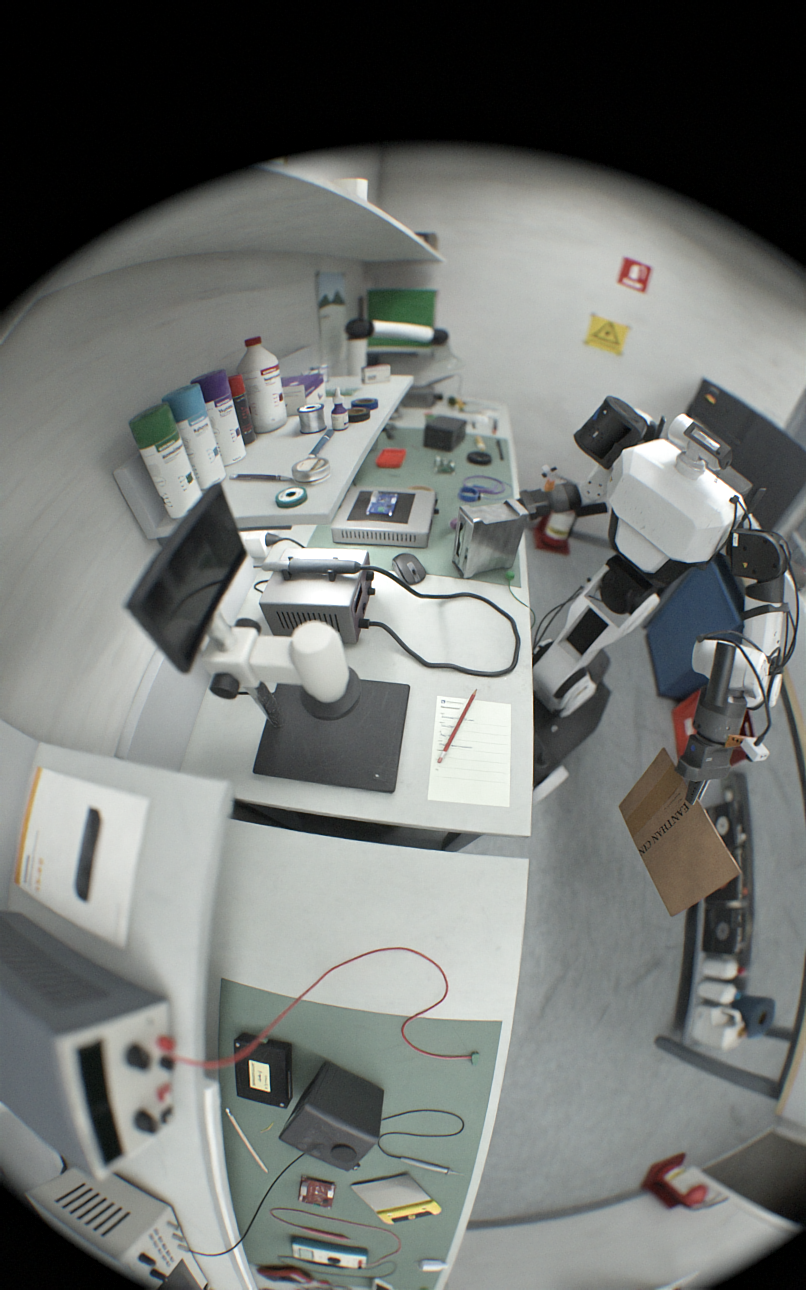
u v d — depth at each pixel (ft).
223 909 1.861
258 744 2.236
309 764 2.150
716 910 3.905
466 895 1.993
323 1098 1.185
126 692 1.638
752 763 5.723
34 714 1.001
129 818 0.903
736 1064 3.546
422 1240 0.934
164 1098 0.531
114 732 1.578
